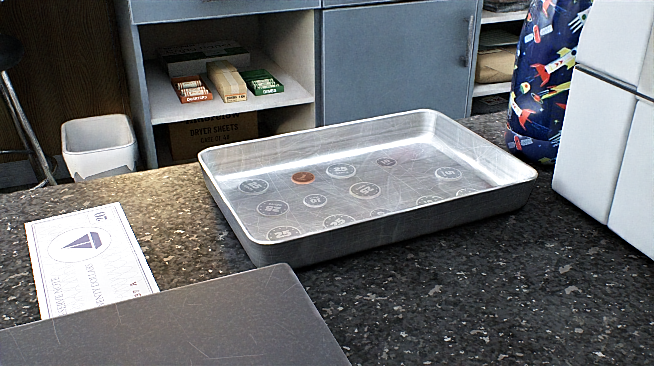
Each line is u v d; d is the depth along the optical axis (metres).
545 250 0.415
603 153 0.418
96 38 2.286
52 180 1.932
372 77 2.015
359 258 0.408
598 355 0.328
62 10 2.203
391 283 0.384
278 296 0.286
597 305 0.364
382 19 1.938
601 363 0.323
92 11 2.241
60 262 0.405
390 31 1.966
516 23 2.617
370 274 0.392
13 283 0.386
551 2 0.469
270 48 2.370
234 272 0.395
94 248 0.418
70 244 0.423
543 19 0.475
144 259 0.406
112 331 0.266
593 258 0.406
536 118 0.503
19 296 0.375
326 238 0.387
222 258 0.409
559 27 0.469
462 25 2.054
